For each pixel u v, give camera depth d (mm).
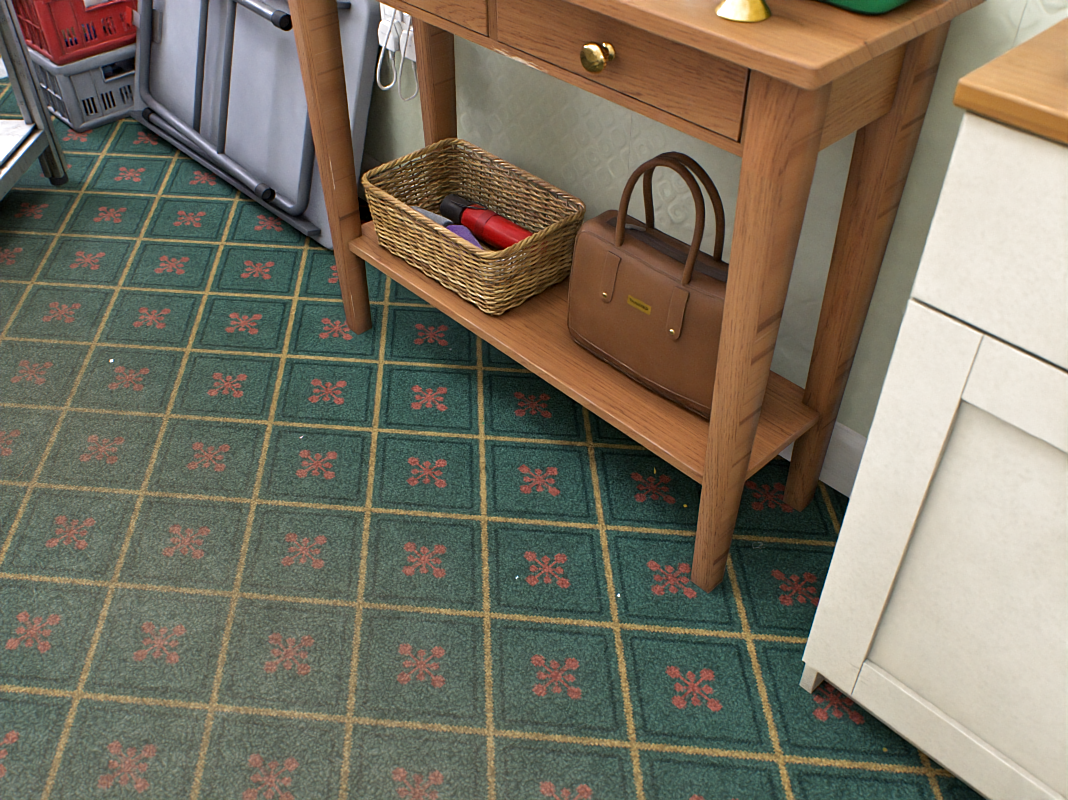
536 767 1212
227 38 2016
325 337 1847
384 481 1572
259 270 2012
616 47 1064
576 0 1023
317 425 1669
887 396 944
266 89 2078
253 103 2121
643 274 1319
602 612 1384
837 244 1233
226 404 1708
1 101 2595
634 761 1218
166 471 1589
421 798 1183
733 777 1202
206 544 1476
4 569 1441
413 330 1863
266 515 1518
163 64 2343
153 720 1260
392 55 1807
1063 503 867
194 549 1469
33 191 2248
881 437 973
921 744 1143
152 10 2303
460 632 1359
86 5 2509
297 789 1192
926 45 1040
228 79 2056
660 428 1370
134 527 1501
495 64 1690
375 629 1363
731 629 1362
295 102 2018
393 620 1374
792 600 1399
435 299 1597
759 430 1366
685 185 1501
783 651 1336
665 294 1303
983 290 820
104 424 1671
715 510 1302
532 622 1371
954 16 999
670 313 1308
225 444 1635
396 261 1677
